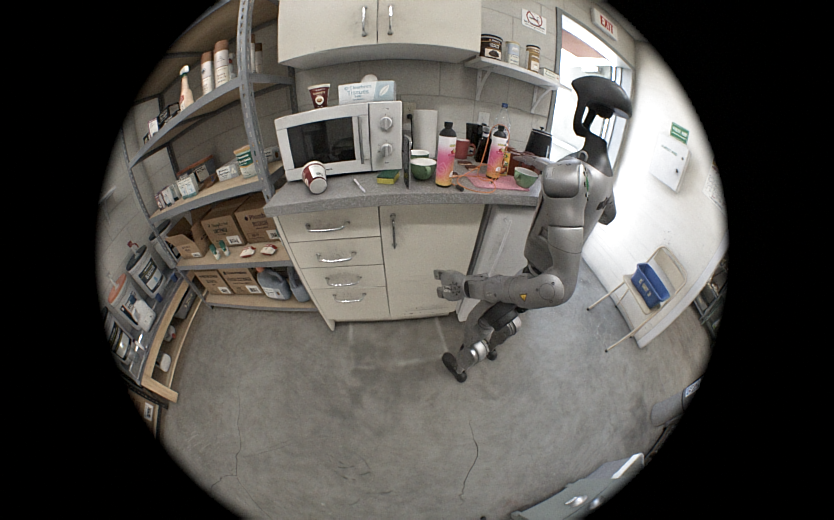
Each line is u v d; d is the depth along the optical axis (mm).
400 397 895
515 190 655
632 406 533
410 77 774
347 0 302
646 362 731
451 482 524
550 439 610
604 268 1416
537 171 767
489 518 310
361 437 712
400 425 777
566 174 238
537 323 1211
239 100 644
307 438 658
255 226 926
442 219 713
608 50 445
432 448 679
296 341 1095
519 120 942
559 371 922
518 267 916
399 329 1215
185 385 602
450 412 828
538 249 412
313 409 792
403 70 745
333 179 693
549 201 272
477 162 890
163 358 546
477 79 782
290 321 1199
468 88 823
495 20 521
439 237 767
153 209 759
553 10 369
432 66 737
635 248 1032
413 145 887
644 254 932
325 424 739
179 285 843
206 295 1247
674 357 592
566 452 511
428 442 706
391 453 656
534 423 711
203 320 1055
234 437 512
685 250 500
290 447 592
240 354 943
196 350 846
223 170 679
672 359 593
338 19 359
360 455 634
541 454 554
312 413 774
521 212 698
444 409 842
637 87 525
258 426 628
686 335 655
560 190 254
